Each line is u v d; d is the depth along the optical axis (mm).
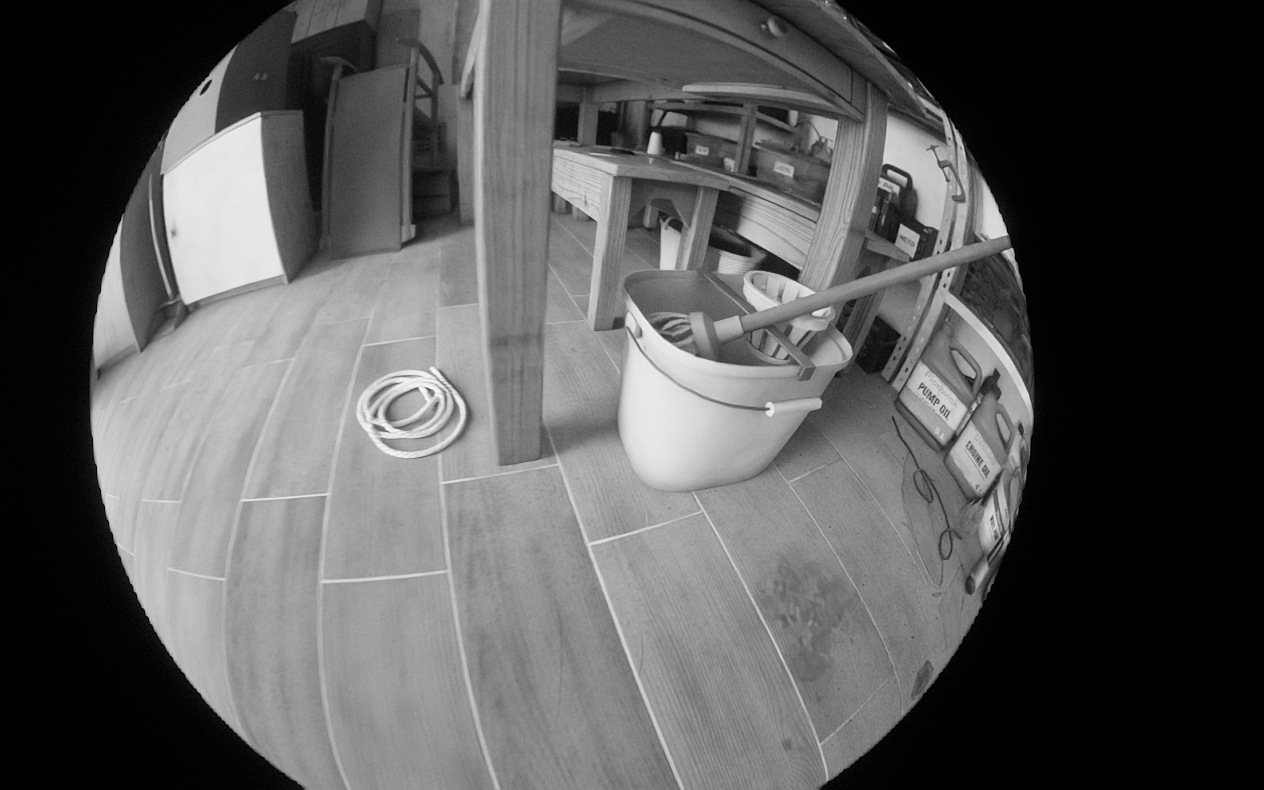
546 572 455
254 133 708
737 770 222
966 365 727
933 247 597
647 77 647
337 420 636
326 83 1584
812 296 387
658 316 475
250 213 891
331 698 272
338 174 1221
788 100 432
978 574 264
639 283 556
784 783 172
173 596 263
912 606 343
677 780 228
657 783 228
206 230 830
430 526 493
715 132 1846
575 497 552
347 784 167
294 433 597
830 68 269
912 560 417
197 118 475
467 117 1321
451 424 654
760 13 218
